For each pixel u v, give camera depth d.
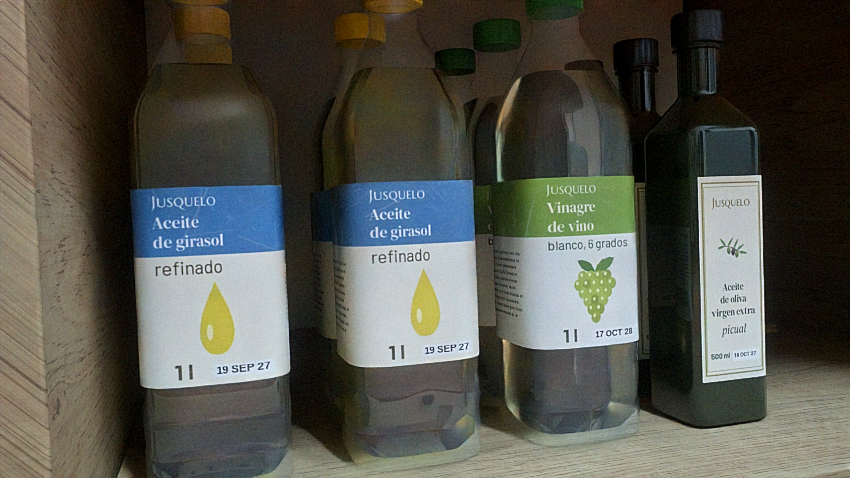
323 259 0.501
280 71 0.868
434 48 0.922
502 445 0.447
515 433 0.470
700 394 0.461
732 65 0.929
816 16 0.799
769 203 0.879
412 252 0.402
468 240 0.416
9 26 0.254
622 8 0.997
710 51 0.473
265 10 0.861
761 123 0.886
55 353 0.277
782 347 0.707
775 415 0.487
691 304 0.462
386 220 0.398
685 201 0.461
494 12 0.944
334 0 0.884
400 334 0.402
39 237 0.261
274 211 0.386
